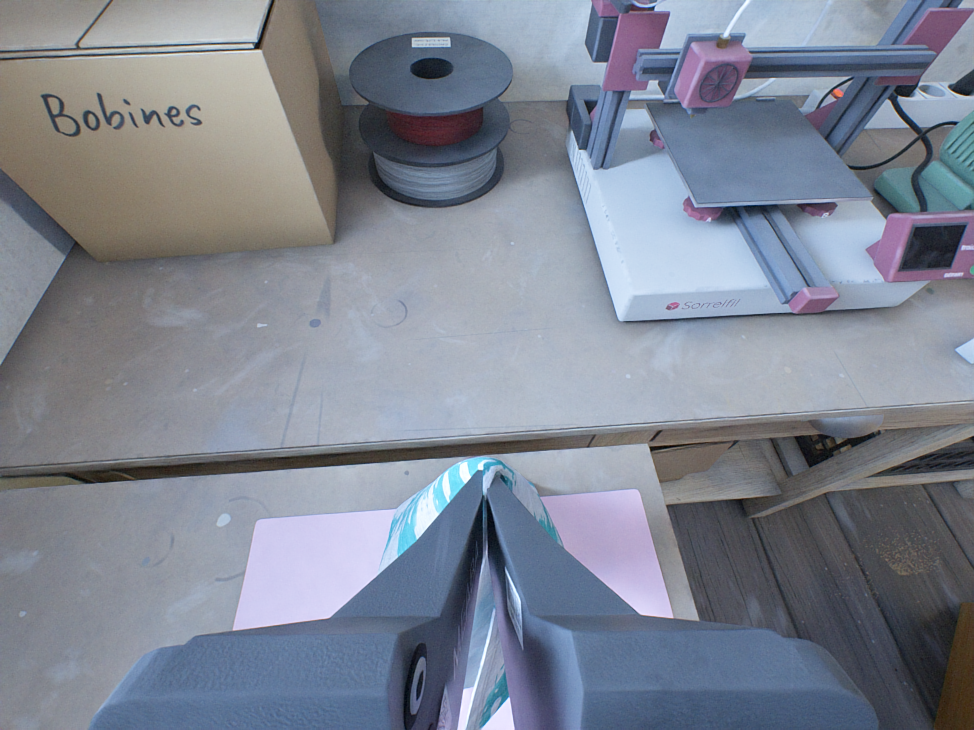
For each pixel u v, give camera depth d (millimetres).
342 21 634
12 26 360
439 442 425
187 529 366
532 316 495
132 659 318
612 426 429
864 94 501
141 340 467
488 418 427
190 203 475
